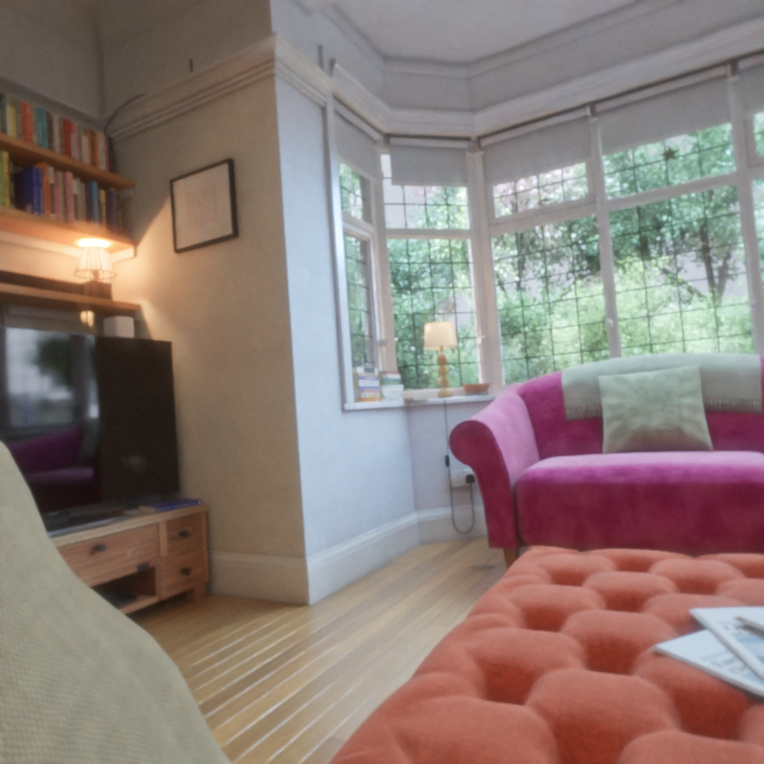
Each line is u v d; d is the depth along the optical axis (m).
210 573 2.425
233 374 2.398
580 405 2.650
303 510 2.221
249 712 1.408
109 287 2.587
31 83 2.520
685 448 2.257
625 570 0.992
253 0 2.365
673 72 2.785
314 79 2.472
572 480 2.128
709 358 2.458
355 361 2.962
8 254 2.372
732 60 2.719
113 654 0.129
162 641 1.917
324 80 2.500
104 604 0.154
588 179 3.098
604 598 0.838
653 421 2.331
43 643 0.108
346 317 2.590
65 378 2.066
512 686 0.616
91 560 1.933
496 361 3.330
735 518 1.870
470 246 3.389
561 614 0.780
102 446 2.169
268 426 2.306
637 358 2.611
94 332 2.679
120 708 0.116
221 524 2.423
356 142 2.985
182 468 2.537
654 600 0.798
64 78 2.659
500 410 2.573
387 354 3.197
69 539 1.874
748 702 0.530
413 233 3.282
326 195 2.559
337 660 1.670
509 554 2.292
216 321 2.447
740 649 0.600
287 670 1.628
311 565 2.209
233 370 2.399
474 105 3.272
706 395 2.407
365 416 2.685
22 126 2.293
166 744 0.127
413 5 2.772
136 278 2.695
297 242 2.339
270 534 2.296
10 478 0.151
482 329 3.274
